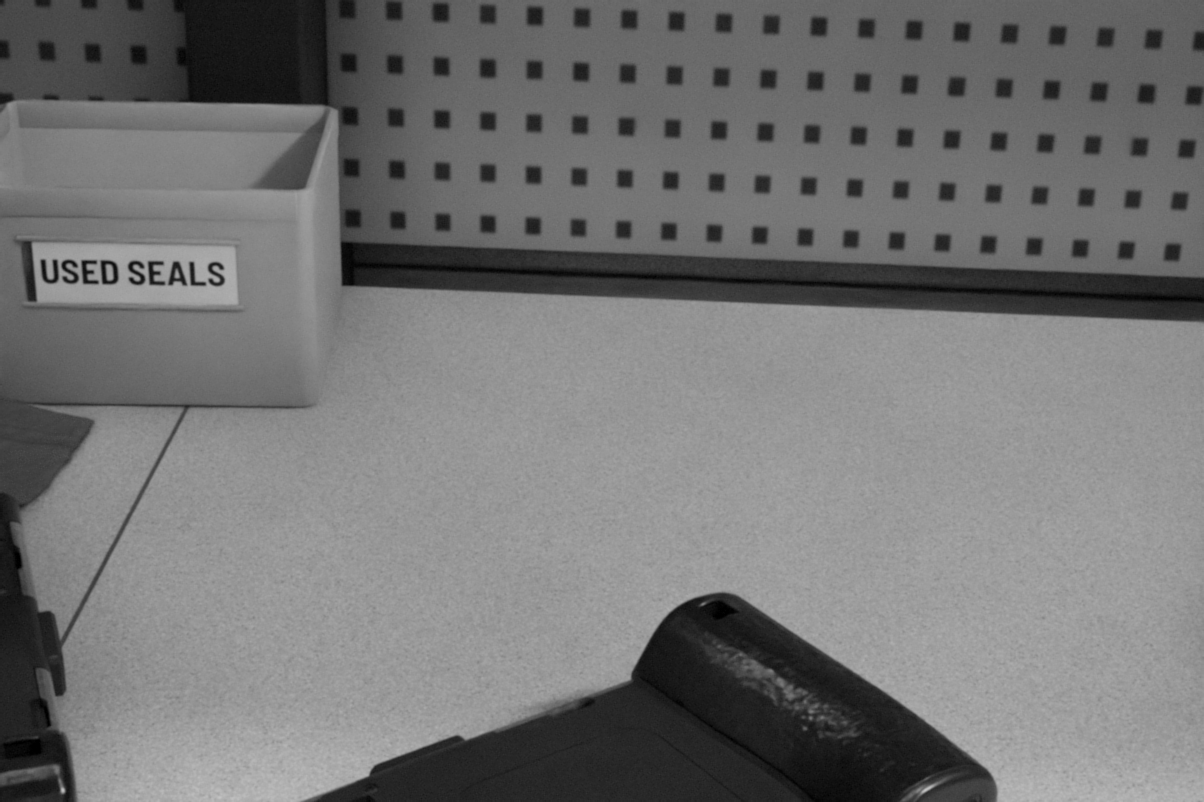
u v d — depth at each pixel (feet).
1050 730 2.106
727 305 3.028
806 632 2.257
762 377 2.818
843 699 1.874
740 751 1.903
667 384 2.792
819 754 1.850
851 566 2.383
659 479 2.556
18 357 2.664
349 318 2.957
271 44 2.937
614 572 2.359
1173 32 3.003
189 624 2.243
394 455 2.595
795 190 3.126
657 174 3.126
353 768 2.023
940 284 3.388
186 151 2.895
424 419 2.684
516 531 2.435
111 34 3.083
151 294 2.631
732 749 1.909
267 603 2.284
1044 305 3.393
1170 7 2.989
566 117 3.098
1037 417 2.730
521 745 1.911
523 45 3.058
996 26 3.012
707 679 1.949
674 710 1.962
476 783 1.860
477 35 3.056
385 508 2.476
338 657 2.193
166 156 2.897
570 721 1.946
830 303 3.410
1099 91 3.042
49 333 2.652
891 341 2.931
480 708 2.117
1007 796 2.007
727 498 2.517
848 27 3.024
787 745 1.875
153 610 2.266
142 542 2.393
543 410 2.715
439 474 2.554
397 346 2.878
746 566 2.377
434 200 3.160
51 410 2.682
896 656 2.219
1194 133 3.060
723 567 2.374
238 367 2.674
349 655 2.197
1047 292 3.402
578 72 3.070
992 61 3.033
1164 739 2.097
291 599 2.292
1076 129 3.067
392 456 2.593
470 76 3.081
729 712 1.923
